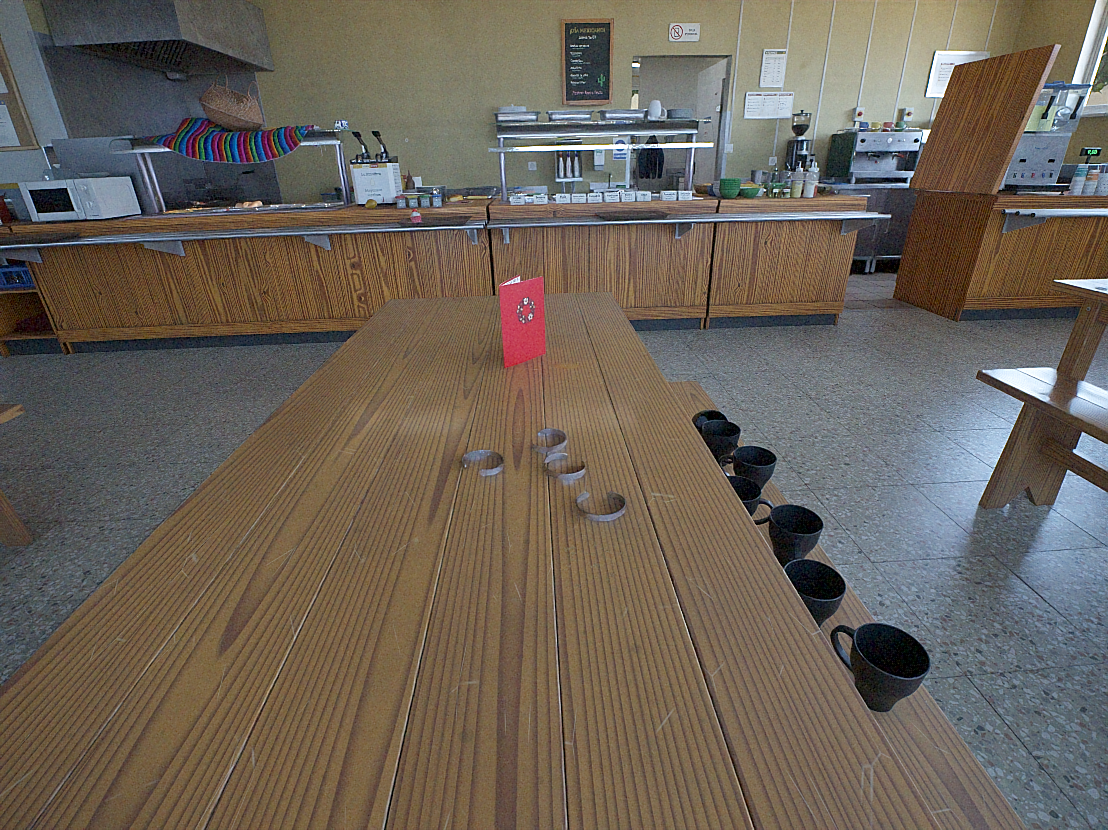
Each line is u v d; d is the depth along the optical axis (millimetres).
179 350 3704
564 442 815
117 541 1778
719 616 506
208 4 3930
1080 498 1864
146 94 4520
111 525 1861
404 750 395
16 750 394
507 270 3574
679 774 375
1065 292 1776
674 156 9950
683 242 3543
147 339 3699
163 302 3554
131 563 591
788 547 927
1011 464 1749
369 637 493
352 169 3497
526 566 576
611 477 734
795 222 3517
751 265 3629
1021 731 1110
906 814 345
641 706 424
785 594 529
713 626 495
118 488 2081
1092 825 939
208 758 390
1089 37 4442
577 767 381
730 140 5441
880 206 5228
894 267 5847
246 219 3327
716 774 374
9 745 398
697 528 628
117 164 3564
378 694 438
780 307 3754
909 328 3767
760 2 4930
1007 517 1781
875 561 1608
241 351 3645
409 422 906
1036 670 1243
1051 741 1086
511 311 1098
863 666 680
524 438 844
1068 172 3912
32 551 1734
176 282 3502
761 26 5015
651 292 3680
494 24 4920
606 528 633
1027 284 3770
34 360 3599
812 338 3602
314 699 435
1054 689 1195
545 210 3389
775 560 574
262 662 469
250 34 4543
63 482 2130
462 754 392
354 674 456
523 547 605
